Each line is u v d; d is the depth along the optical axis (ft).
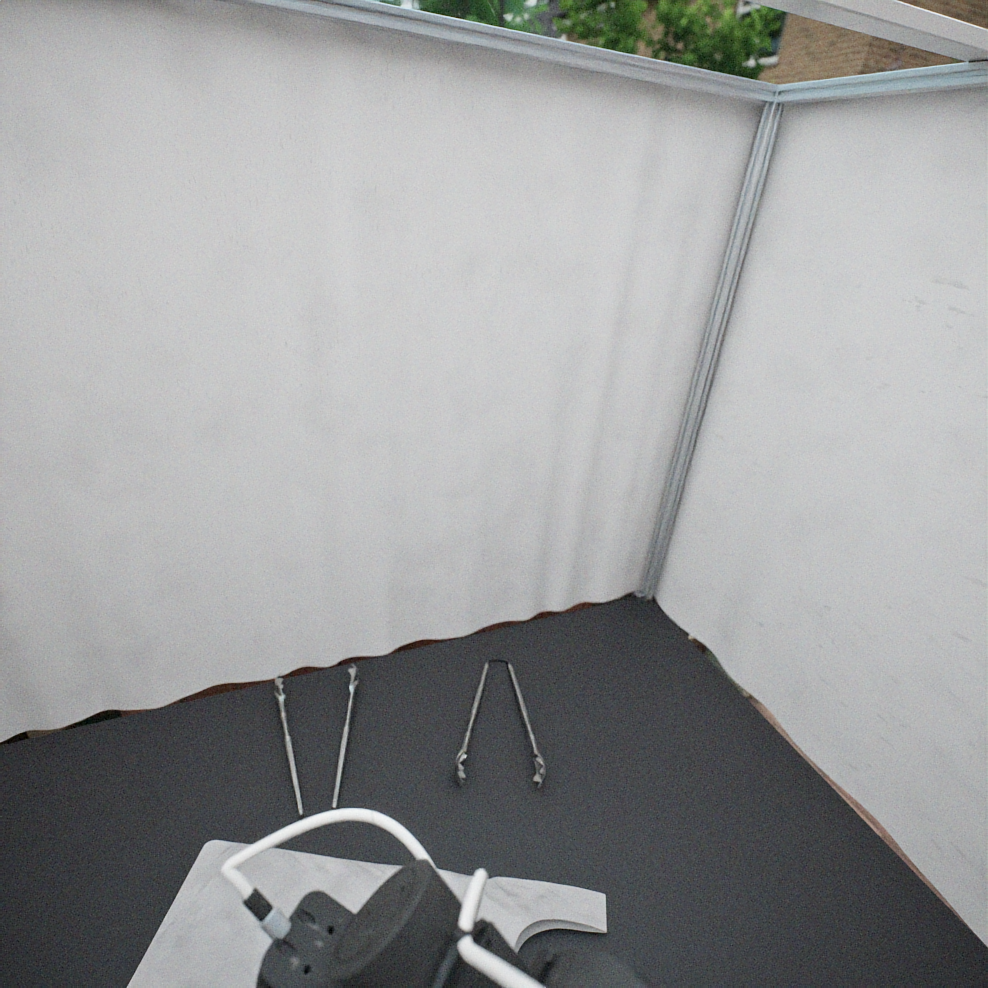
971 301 2.070
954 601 2.242
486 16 39.203
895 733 2.529
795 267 2.685
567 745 2.877
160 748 2.673
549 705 3.089
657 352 3.102
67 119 1.776
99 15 1.697
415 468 2.857
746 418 3.051
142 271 2.038
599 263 2.728
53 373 2.058
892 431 2.391
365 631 3.200
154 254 2.024
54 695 2.637
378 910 0.925
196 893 2.143
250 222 2.099
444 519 3.057
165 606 2.666
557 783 2.690
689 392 3.338
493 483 3.086
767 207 2.786
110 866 2.219
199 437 2.372
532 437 3.036
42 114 1.747
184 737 2.734
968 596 2.196
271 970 0.944
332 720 2.888
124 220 1.949
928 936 2.252
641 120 2.470
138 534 2.454
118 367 2.144
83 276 1.972
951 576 2.238
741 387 3.049
